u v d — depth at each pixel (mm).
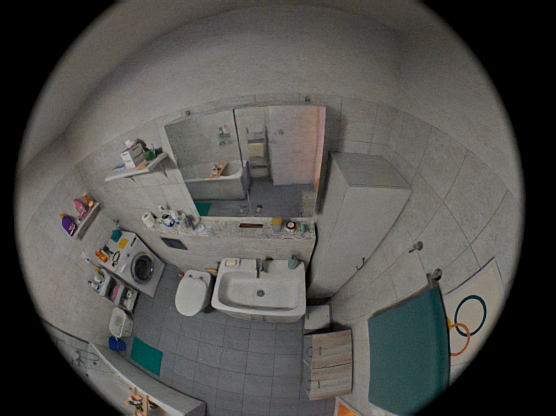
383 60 380
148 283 1628
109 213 1376
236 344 1301
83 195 958
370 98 541
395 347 325
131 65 393
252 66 510
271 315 1009
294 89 578
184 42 385
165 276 1949
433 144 349
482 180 139
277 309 1049
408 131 489
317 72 507
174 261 1578
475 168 163
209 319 1527
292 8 279
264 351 1236
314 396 509
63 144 562
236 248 1184
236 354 1203
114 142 731
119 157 824
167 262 2087
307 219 1141
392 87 465
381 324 497
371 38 314
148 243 1724
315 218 1129
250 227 1136
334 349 816
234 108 533
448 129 251
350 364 676
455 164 254
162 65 453
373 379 320
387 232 709
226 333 1402
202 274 1603
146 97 564
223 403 660
